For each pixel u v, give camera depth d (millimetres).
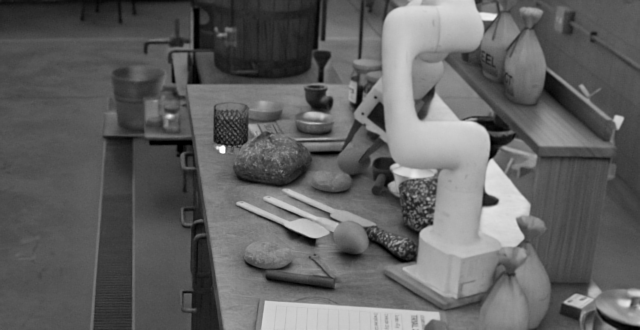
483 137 1912
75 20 8274
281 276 2069
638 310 1645
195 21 5018
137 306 4074
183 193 5063
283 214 2367
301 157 2537
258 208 2375
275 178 2496
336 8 8553
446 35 1913
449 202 1959
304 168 2564
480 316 1777
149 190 5104
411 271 2063
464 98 6363
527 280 1856
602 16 4970
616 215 4774
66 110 6233
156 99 4980
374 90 2247
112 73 5868
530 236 1864
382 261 2149
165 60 7171
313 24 4476
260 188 2504
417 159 1916
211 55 4802
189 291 3363
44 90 6603
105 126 5919
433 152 1907
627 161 4763
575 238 2012
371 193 2468
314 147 2691
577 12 5273
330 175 2517
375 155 2693
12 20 8328
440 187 1968
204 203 2434
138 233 4667
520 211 2366
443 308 1958
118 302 4106
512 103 2158
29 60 7243
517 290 1767
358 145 2760
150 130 4602
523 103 2152
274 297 2020
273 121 2940
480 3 2579
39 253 4508
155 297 4135
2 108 6298
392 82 1917
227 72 4529
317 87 3045
